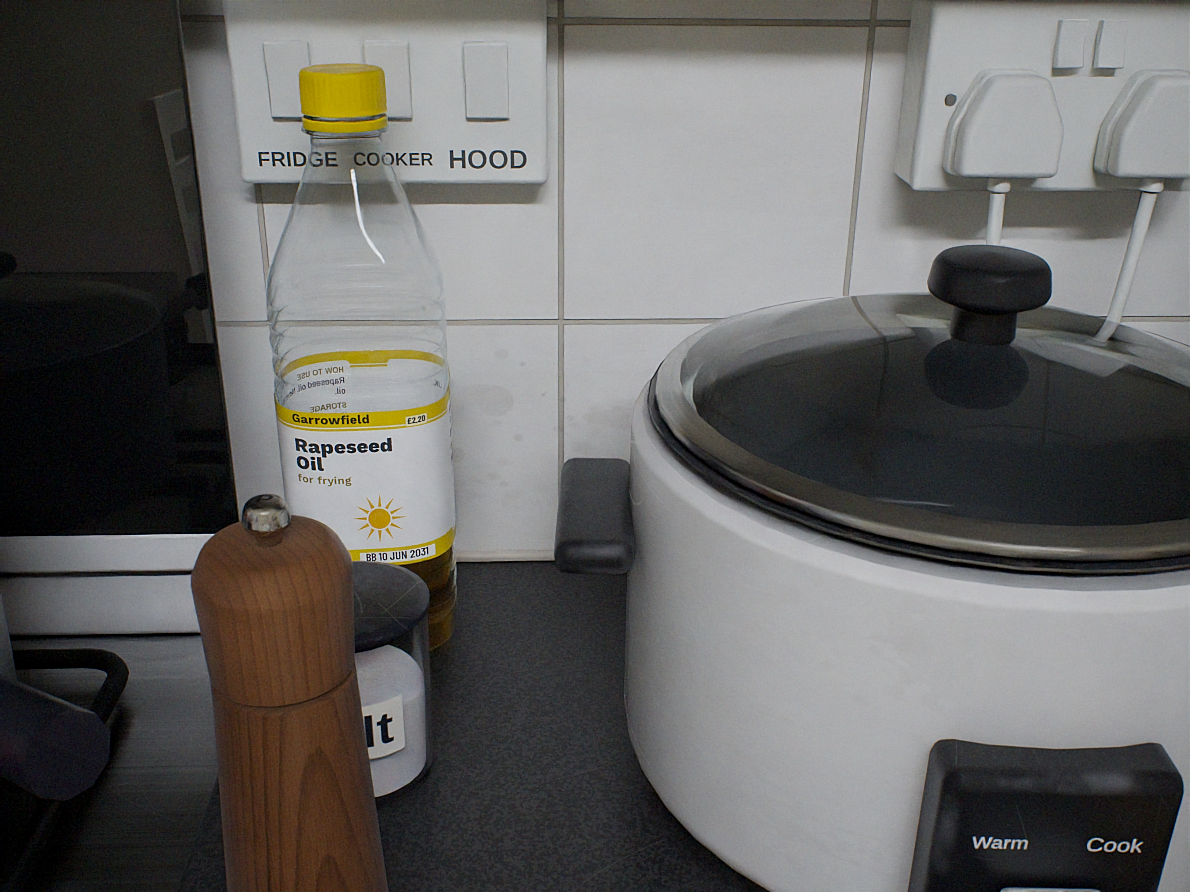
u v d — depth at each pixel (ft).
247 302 2.053
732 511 1.282
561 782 1.700
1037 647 1.157
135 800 1.728
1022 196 2.046
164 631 2.106
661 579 1.420
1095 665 1.163
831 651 1.234
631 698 1.601
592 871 1.545
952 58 1.822
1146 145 1.811
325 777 1.249
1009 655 1.164
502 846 1.584
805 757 1.301
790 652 1.264
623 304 2.089
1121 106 1.836
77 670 2.013
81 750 1.043
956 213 2.053
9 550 1.978
